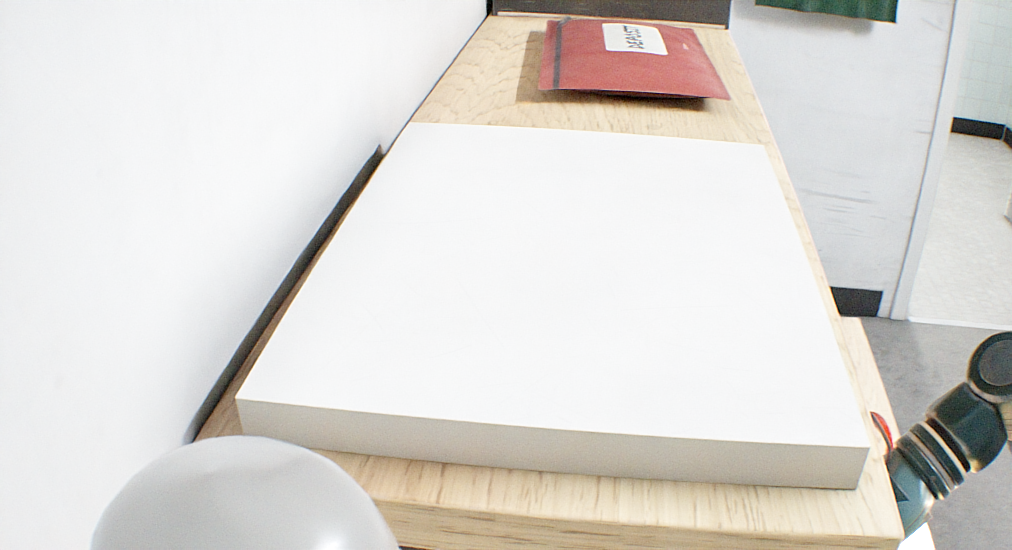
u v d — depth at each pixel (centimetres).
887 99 234.9
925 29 222.0
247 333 35.1
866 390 115.8
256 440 14.5
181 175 28.0
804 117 241.9
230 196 32.2
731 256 38.4
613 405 29.2
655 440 27.9
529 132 51.3
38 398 20.6
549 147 49.2
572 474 29.1
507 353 31.7
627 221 41.2
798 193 254.6
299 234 40.3
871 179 248.6
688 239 39.7
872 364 121.2
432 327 33.1
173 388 28.7
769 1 218.7
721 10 84.5
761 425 28.2
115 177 23.8
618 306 34.6
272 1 33.7
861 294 268.7
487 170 46.2
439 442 29.0
